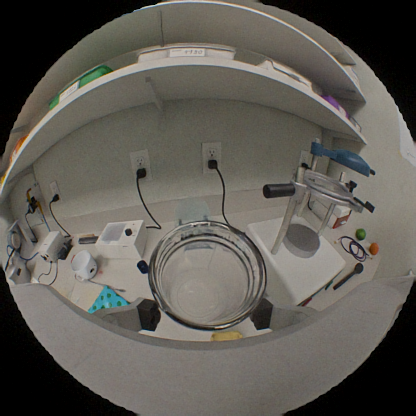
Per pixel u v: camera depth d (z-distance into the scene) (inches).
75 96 2.89
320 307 7.92
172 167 17.16
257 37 4.57
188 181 18.80
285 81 5.48
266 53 7.85
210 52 4.70
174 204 19.50
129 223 16.13
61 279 8.78
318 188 6.24
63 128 6.05
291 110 12.95
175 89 8.56
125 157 14.65
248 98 11.66
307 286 7.12
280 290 8.27
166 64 4.08
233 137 16.56
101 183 15.34
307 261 9.02
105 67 3.22
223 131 15.86
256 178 20.90
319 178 9.03
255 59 9.48
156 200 19.05
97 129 11.12
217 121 14.94
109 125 11.53
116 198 17.29
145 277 12.51
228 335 7.39
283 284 7.99
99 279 11.08
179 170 17.62
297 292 6.94
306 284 7.28
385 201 8.39
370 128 7.41
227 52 4.78
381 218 9.63
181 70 5.04
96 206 16.87
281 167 20.68
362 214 14.83
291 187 6.56
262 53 8.12
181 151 16.26
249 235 13.45
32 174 7.46
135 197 18.08
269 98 10.25
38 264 8.07
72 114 4.78
